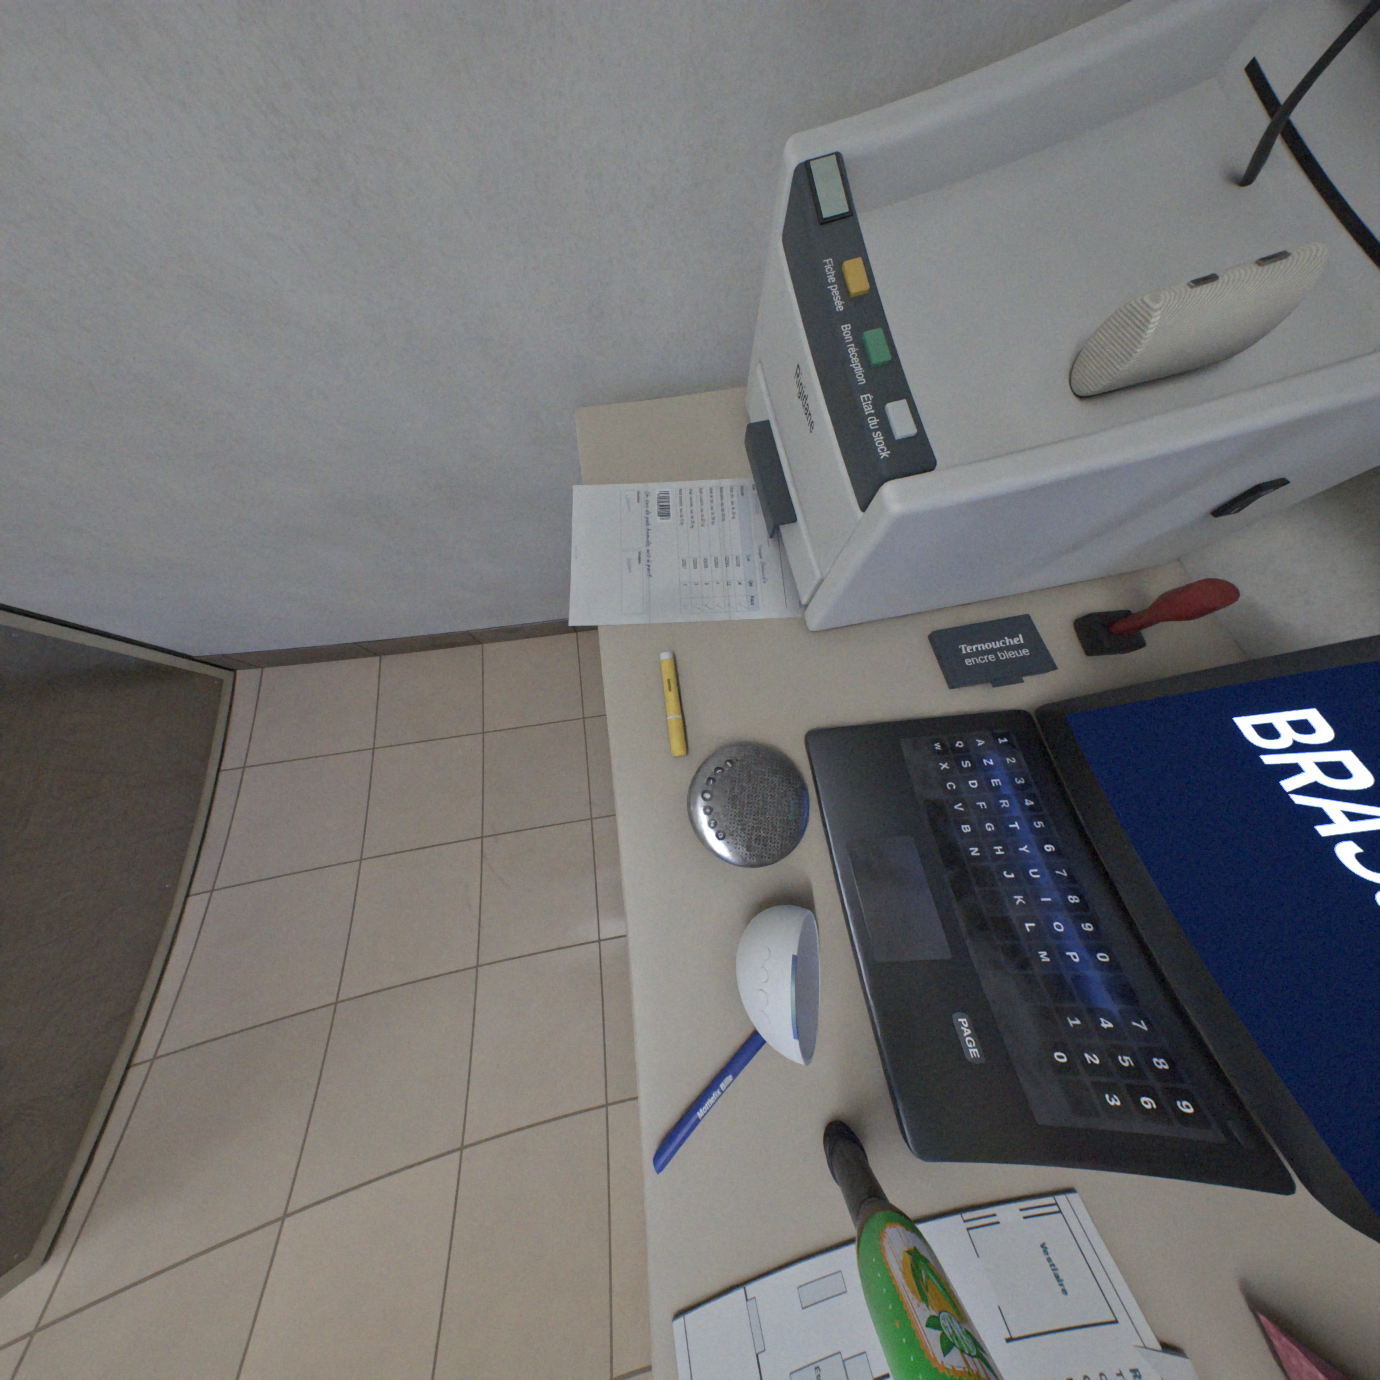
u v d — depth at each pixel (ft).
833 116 1.485
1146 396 1.152
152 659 3.634
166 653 3.773
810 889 1.315
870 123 1.269
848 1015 1.225
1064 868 1.294
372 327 1.759
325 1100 3.222
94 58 1.357
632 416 1.898
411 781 3.831
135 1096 3.290
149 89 1.380
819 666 1.537
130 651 3.538
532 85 1.356
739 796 1.294
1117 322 1.082
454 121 1.391
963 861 1.296
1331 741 1.005
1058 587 1.617
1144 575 1.622
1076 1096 1.154
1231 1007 1.143
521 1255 2.994
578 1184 3.059
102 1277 3.088
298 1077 3.262
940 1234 1.114
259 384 1.929
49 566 2.841
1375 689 0.973
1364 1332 1.125
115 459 2.228
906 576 1.256
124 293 1.707
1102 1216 1.141
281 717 4.022
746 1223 1.121
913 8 1.390
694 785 1.320
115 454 2.206
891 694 1.502
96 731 3.302
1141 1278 1.122
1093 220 1.314
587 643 4.225
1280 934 1.073
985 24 1.445
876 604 1.408
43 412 2.057
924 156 1.317
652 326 1.831
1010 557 1.278
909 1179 1.143
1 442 2.177
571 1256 2.985
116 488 2.364
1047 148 1.390
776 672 1.532
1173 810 1.171
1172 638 1.550
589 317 1.776
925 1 1.388
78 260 1.650
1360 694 0.983
